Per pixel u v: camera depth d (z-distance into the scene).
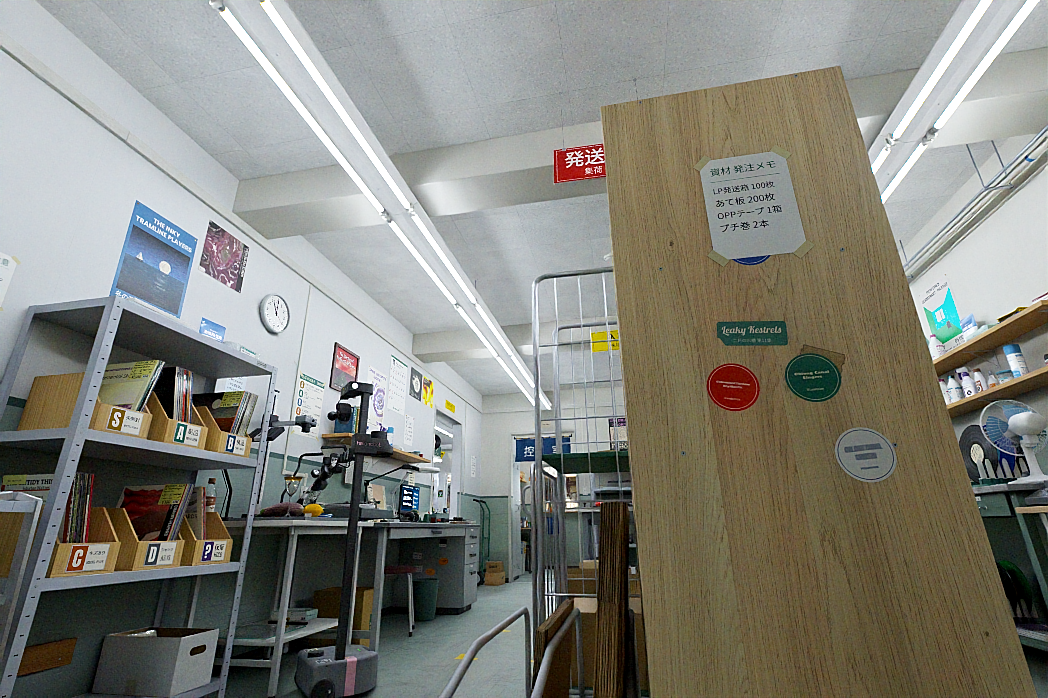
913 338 0.756
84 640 1.992
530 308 4.854
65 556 1.605
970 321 3.113
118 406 1.911
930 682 0.619
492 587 6.385
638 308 0.863
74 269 2.071
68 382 1.817
